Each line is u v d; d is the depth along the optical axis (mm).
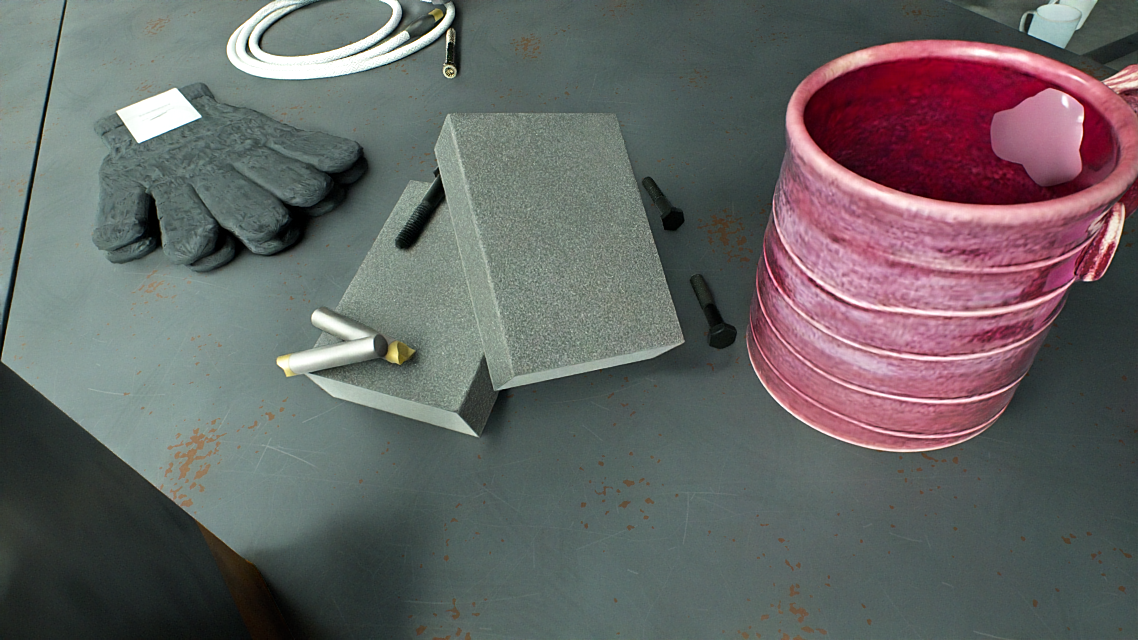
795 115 188
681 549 214
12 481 109
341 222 351
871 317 188
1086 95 186
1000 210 154
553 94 420
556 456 242
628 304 241
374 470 246
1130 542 201
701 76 417
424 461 246
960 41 207
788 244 203
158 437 266
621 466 236
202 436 264
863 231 174
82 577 109
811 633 193
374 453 251
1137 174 160
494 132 238
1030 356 202
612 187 253
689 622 198
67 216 382
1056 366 246
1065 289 183
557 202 240
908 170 244
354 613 210
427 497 236
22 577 94
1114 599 191
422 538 225
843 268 185
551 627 202
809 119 208
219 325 307
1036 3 1777
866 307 187
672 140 372
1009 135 210
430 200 274
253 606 190
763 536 214
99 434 270
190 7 590
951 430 217
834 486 223
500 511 229
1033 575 198
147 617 122
